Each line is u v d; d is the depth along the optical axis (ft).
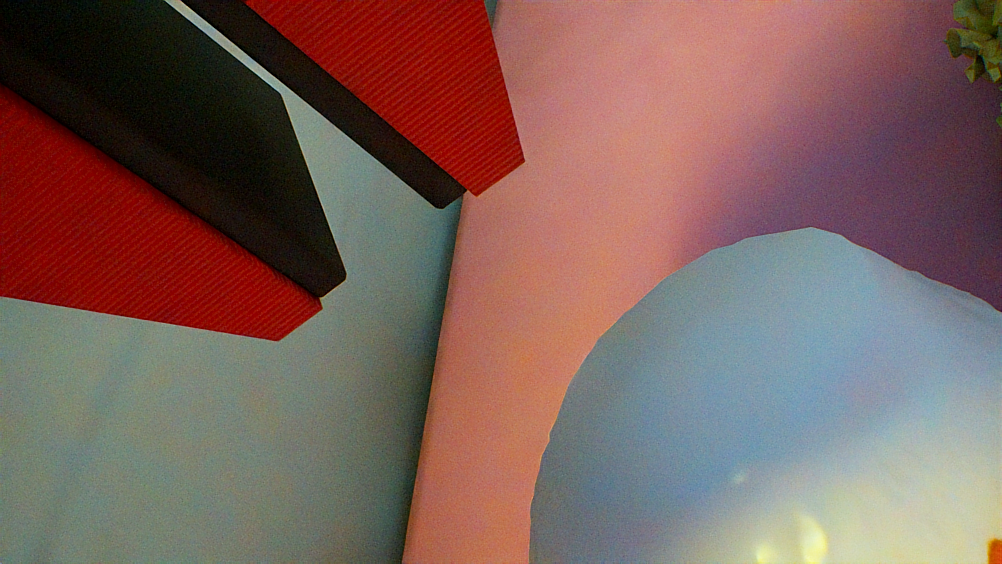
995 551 0.374
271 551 0.696
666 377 0.425
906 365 0.387
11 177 0.222
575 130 0.945
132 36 0.245
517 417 0.765
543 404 0.758
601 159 0.896
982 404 0.383
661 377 0.426
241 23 0.218
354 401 0.808
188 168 0.236
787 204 0.740
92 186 0.229
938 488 0.372
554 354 0.783
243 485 0.702
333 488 0.757
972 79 0.585
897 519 0.370
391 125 0.240
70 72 0.217
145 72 0.241
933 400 0.382
